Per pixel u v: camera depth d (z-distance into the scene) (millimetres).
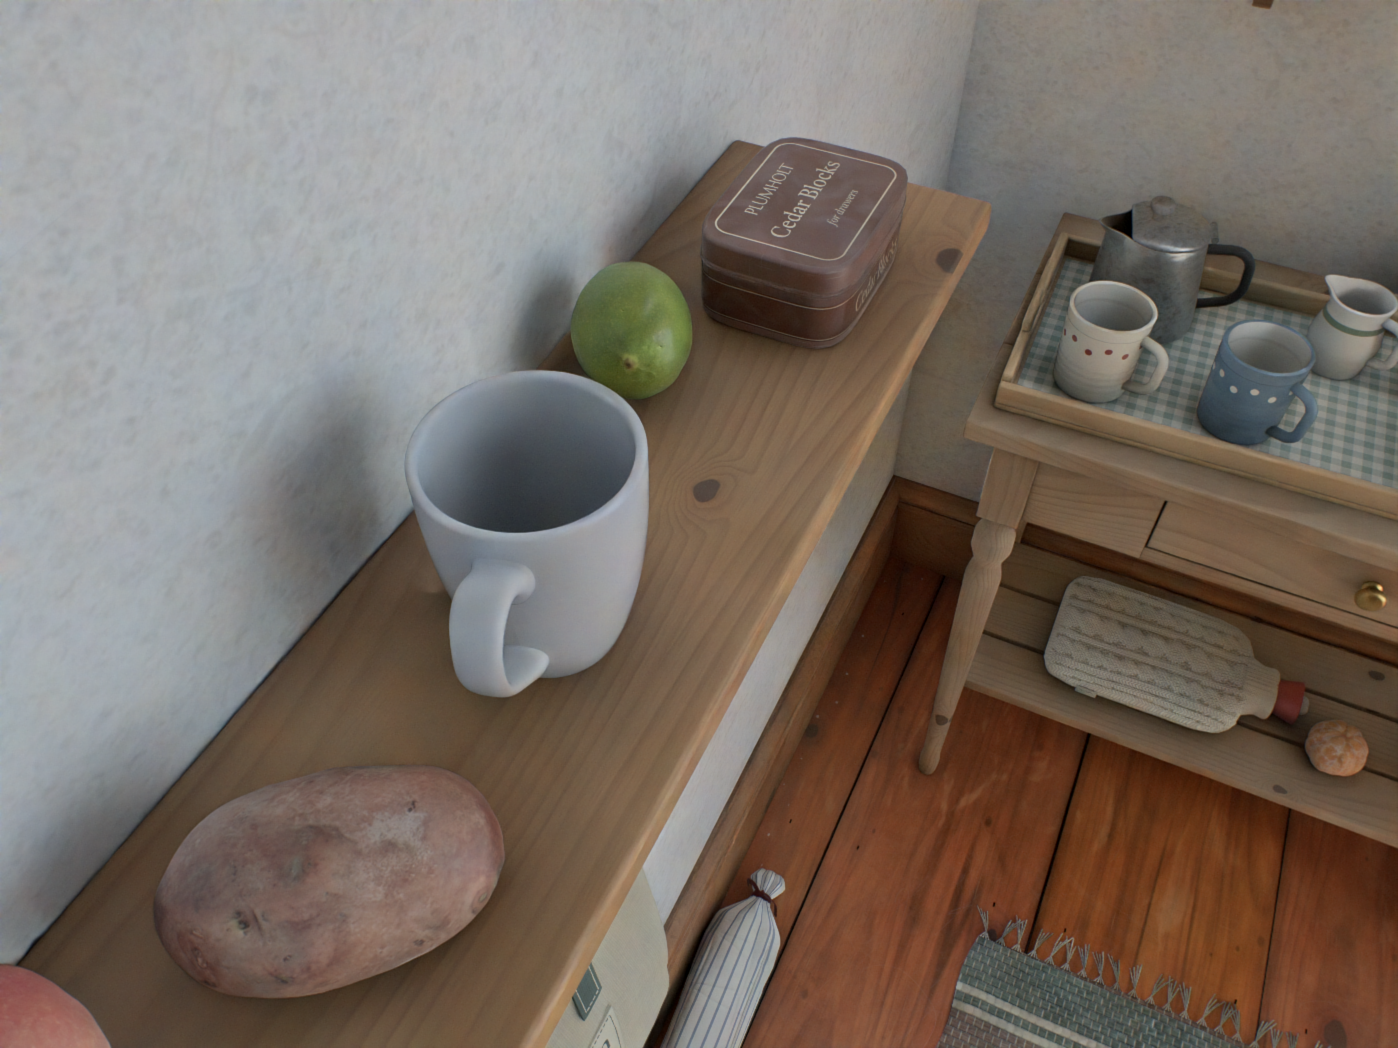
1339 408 1124
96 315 330
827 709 1724
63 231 311
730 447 546
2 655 339
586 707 450
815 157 623
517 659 420
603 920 398
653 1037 1385
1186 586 1691
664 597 487
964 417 1676
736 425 556
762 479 533
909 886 1541
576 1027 691
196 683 424
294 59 368
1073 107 1297
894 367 585
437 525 382
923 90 1162
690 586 491
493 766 433
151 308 347
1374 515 1040
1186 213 1143
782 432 553
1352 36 1131
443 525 379
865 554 1728
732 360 588
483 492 454
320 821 355
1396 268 1265
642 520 410
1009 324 1532
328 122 391
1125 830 1595
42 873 383
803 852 1572
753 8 695
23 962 384
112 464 353
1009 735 1696
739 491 527
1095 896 1532
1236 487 1062
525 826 417
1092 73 1263
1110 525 1173
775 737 1519
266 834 352
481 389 423
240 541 421
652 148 630
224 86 345
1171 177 1303
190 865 351
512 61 480
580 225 582
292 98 372
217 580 416
